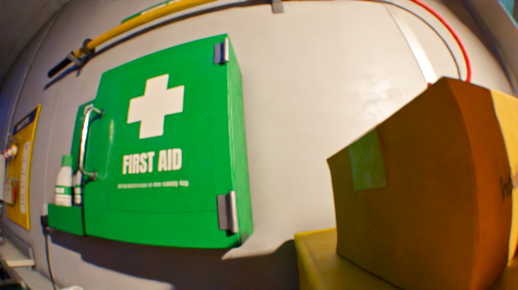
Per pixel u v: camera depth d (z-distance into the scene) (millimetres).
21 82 754
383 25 445
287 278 333
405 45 423
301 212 361
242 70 446
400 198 88
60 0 870
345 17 461
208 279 346
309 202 363
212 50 308
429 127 67
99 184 276
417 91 389
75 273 367
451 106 53
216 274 347
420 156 74
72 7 851
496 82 358
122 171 275
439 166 62
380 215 107
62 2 907
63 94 542
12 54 953
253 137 405
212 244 237
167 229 247
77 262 376
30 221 433
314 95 412
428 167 69
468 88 52
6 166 559
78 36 646
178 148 272
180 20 524
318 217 355
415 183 77
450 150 56
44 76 635
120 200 264
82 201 332
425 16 447
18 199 456
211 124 275
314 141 389
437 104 60
